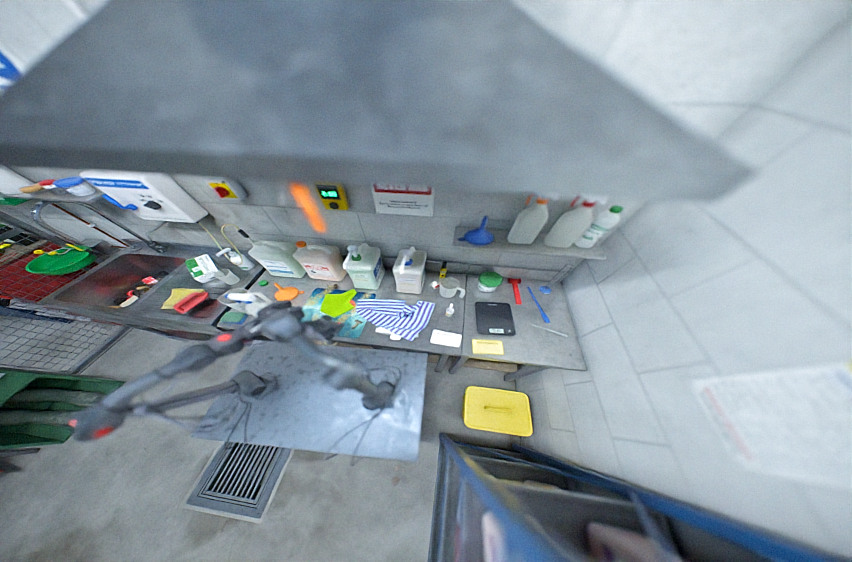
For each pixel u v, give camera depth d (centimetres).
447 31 28.6
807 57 46.6
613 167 28.9
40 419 145.2
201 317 114.3
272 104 32.3
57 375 140.9
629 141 28.3
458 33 28.5
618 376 79.8
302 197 40.8
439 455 130.2
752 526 43.8
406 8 28.7
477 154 30.4
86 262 144.8
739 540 41.3
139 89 34.1
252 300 93.2
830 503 36.2
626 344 78.7
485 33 28.2
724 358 52.0
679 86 53.4
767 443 43.4
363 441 80.7
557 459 99.3
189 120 34.0
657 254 72.6
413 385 93.3
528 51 28.0
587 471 79.5
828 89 43.2
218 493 131.1
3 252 147.5
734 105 55.1
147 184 90.9
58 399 151.5
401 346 102.3
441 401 162.2
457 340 103.8
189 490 131.9
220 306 118.6
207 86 32.9
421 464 138.7
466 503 58.8
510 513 32.5
